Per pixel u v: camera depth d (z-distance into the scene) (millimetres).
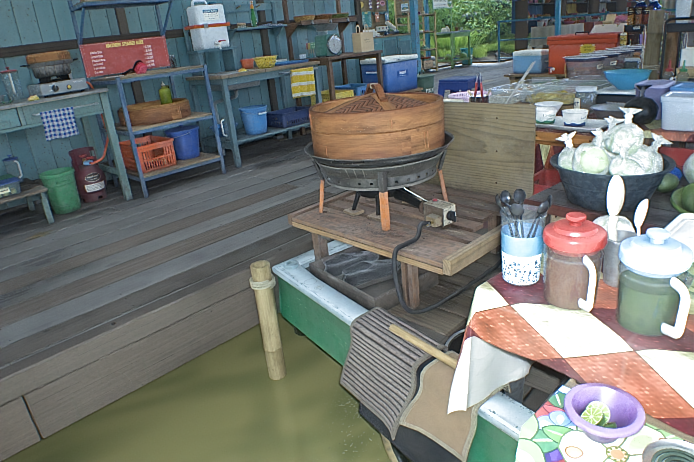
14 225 3310
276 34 4782
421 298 1886
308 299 1977
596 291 899
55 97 3089
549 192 1605
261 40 4887
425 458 1449
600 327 845
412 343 1486
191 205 3319
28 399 1622
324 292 1903
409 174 1893
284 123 4497
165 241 2728
